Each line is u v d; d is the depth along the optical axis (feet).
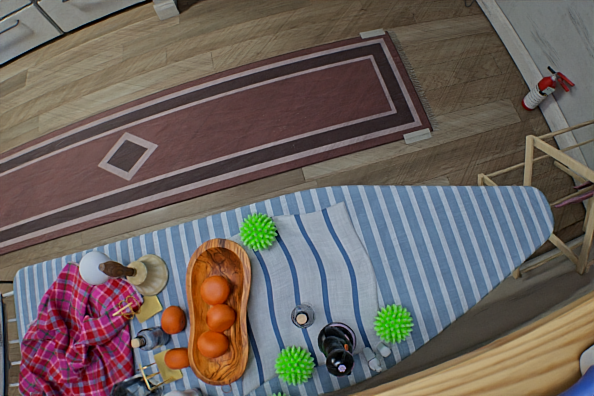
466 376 0.660
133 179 5.170
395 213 2.089
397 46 5.902
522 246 2.008
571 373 0.646
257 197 5.084
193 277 1.854
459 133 5.372
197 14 6.231
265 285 1.963
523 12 5.161
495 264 1.979
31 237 4.863
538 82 5.002
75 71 5.921
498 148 5.288
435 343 2.525
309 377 1.665
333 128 5.389
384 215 2.086
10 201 5.065
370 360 1.540
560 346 0.668
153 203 5.046
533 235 2.027
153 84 5.739
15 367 4.176
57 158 5.311
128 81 5.781
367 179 5.151
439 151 5.278
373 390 0.686
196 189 5.110
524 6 5.079
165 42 6.034
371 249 2.024
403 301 1.927
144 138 5.390
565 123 5.009
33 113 5.651
